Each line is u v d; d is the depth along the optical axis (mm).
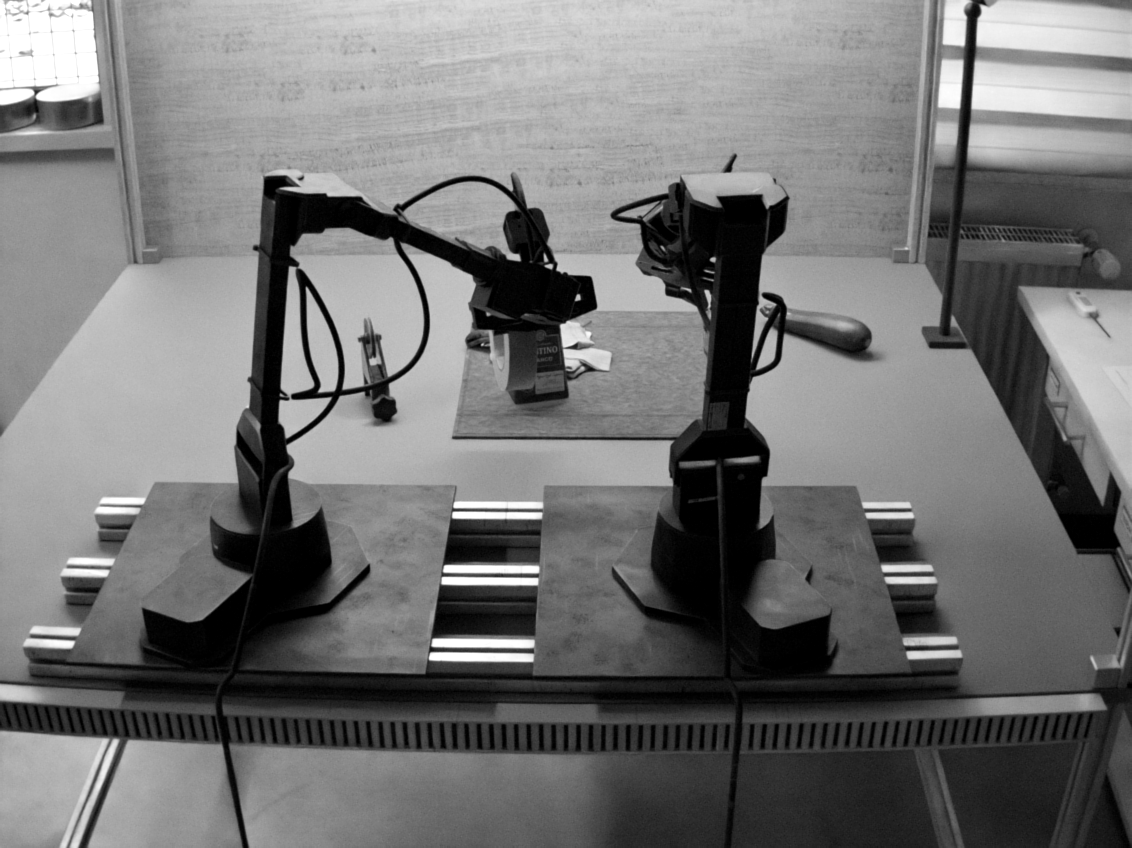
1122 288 2979
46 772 2616
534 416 2028
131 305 2413
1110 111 2891
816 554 1631
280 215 1419
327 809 2554
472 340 2225
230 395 2104
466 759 2683
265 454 1500
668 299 2407
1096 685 1463
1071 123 2933
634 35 2407
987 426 2001
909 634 1568
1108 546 3266
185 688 1489
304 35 2415
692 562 1531
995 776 2600
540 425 2005
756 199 1370
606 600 1556
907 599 1600
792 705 1468
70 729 1480
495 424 2008
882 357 2204
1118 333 2572
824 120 2467
